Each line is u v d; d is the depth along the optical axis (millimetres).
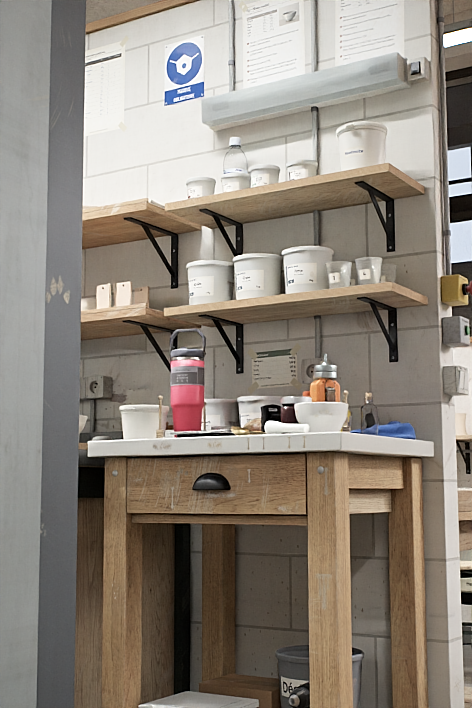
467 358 5434
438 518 2619
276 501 2279
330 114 2918
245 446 2302
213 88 3145
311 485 2238
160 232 3128
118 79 3350
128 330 3101
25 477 1050
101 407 3237
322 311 2786
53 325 1181
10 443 1031
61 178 1212
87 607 2623
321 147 2922
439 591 2597
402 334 2727
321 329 2856
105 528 2521
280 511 2271
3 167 1048
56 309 1188
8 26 1070
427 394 2672
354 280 2705
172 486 2431
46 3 1134
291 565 2824
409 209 2757
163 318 2901
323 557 2204
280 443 2256
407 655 2535
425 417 2668
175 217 2989
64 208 1213
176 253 3142
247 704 2470
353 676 2479
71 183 1227
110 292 3007
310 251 2679
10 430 1032
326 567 2198
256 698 2586
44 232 1105
